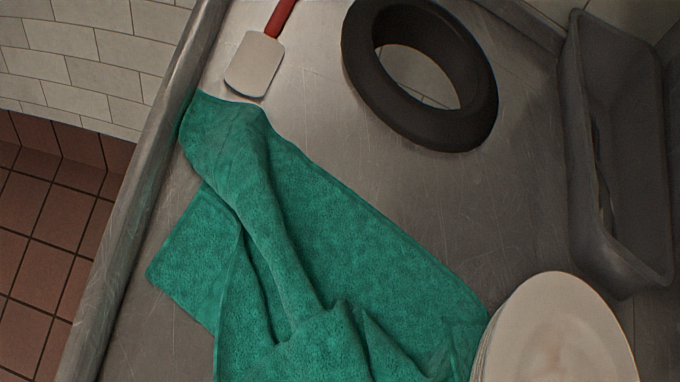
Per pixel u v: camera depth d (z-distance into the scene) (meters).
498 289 0.564
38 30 1.146
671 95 0.520
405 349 0.544
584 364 0.497
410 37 0.685
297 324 0.514
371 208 0.579
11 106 1.450
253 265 0.564
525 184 0.596
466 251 0.574
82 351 0.507
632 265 0.470
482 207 0.587
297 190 0.581
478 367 0.498
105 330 0.531
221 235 0.567
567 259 0.574
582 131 0.532
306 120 0.609
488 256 0.573
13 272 1.515
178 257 0.562
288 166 0.585
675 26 0.540
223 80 0.622
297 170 0.585
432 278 0.561
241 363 0.537
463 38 0.620
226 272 0.558
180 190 0.589
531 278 0.501
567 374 0.495
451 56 0.660
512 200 0.590
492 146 0.607
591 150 0.499
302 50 0.634
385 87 0.593
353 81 0.617
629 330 0.554
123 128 1.391
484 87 0.598
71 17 1.086
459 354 0.516
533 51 0.656
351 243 0.569
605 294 0.565
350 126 0.608
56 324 1.480
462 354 0.518
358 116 0.611
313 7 0.653
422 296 0.557
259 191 0.536
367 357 0.533
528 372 0.496
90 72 1.236
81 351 0.507
